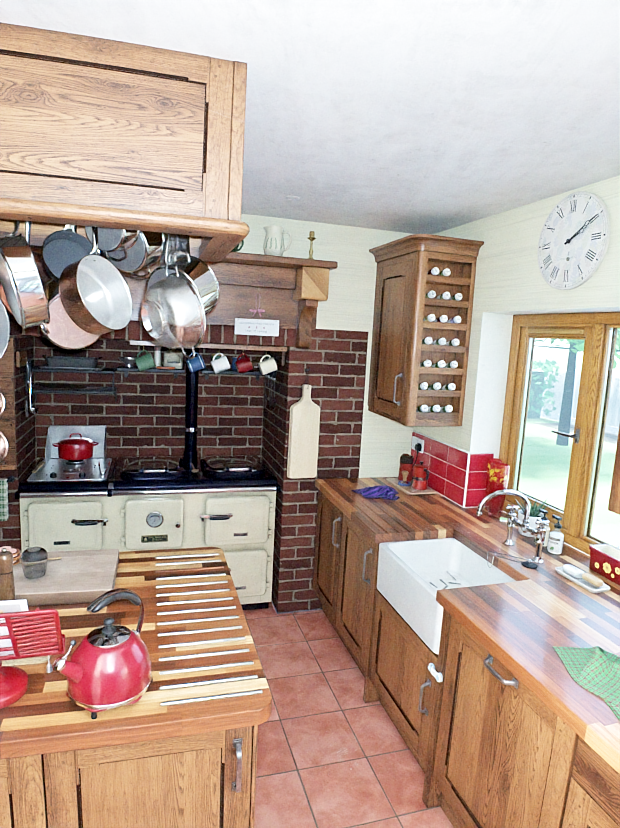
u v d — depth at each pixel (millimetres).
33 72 1198
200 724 1242
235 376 3882
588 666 1463
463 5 1033
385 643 2466
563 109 1466
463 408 2998
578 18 1042
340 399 3402
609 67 1220
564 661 1531
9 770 1164
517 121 1572
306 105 1555
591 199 2075
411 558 2560
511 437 2914
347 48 1225
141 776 1267
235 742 1307
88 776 1229
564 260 2219
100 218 1256
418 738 2128
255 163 2125
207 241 1551
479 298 2865
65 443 3366
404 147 1856
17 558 1875
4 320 1436
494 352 2891
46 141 1228
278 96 1503
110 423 3683
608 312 2269
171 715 1241
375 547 2565
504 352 2909
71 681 1229
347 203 2693
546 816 1419
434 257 2813
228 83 1313
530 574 2134
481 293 2847
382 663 2494
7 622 1195
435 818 1998
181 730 1231
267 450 3830
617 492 1580
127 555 2118
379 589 2502
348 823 1962
